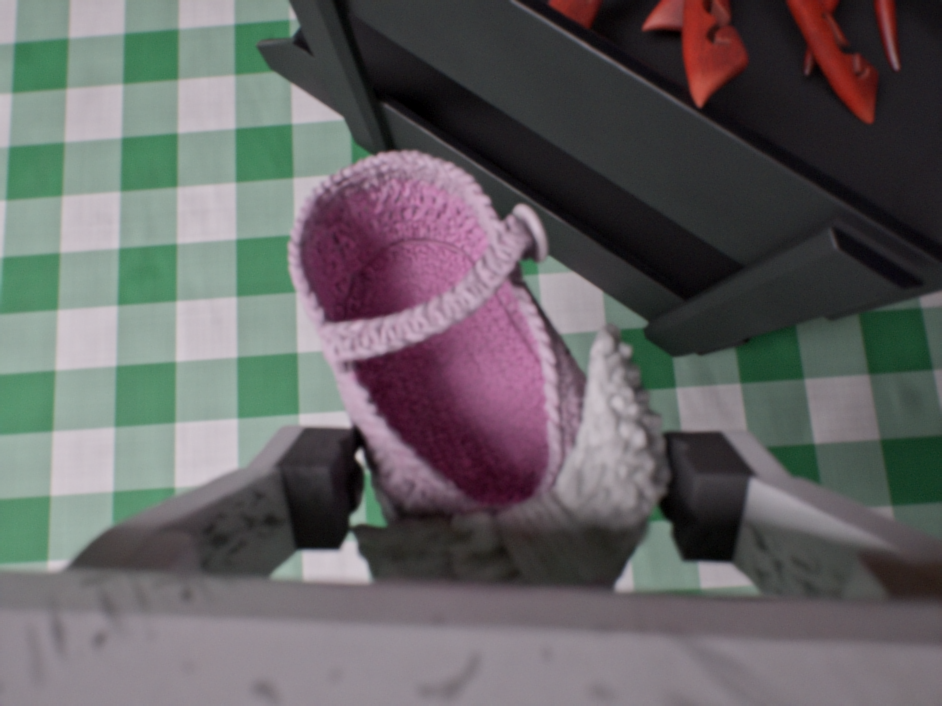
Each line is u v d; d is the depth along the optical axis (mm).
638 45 206
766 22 206
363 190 113
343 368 92
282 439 90
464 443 119
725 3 149
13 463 313
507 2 153
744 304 200
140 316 323
